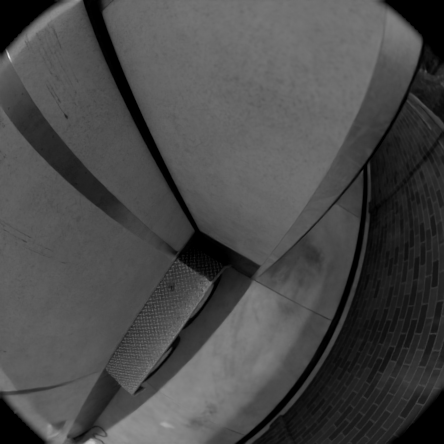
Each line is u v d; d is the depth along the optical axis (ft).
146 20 0.346
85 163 1.057
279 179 1.077
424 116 1.779
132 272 2.384
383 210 4.922
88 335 1.782
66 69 0.423
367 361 2.154
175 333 2.919
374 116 0.362
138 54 0.606
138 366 2.567
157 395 3.813
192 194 2.220
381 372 1.448
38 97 0.380
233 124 0.888
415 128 2.600
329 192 0.867
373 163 6.957
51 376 0.905
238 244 2.973
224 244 3.546
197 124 1.039
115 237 1.785
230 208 1.922
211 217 2.574
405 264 2.679
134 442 2.121
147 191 1.950
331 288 5.080
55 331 1.135
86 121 0.860
